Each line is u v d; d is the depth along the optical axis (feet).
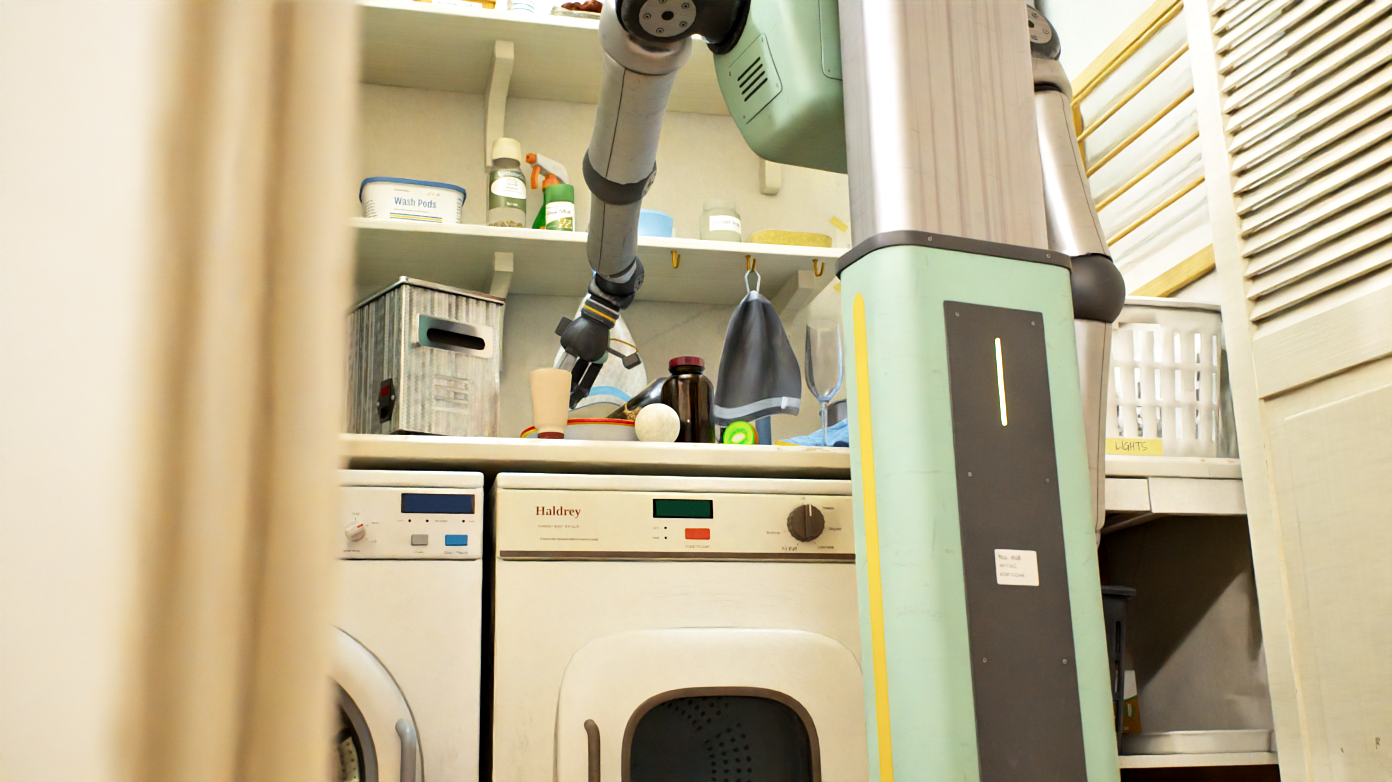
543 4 9.561
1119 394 8.641
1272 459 6.334
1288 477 6.235
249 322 0.565
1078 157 5.501
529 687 6.145
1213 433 7.608
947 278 4.411
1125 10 9.053
